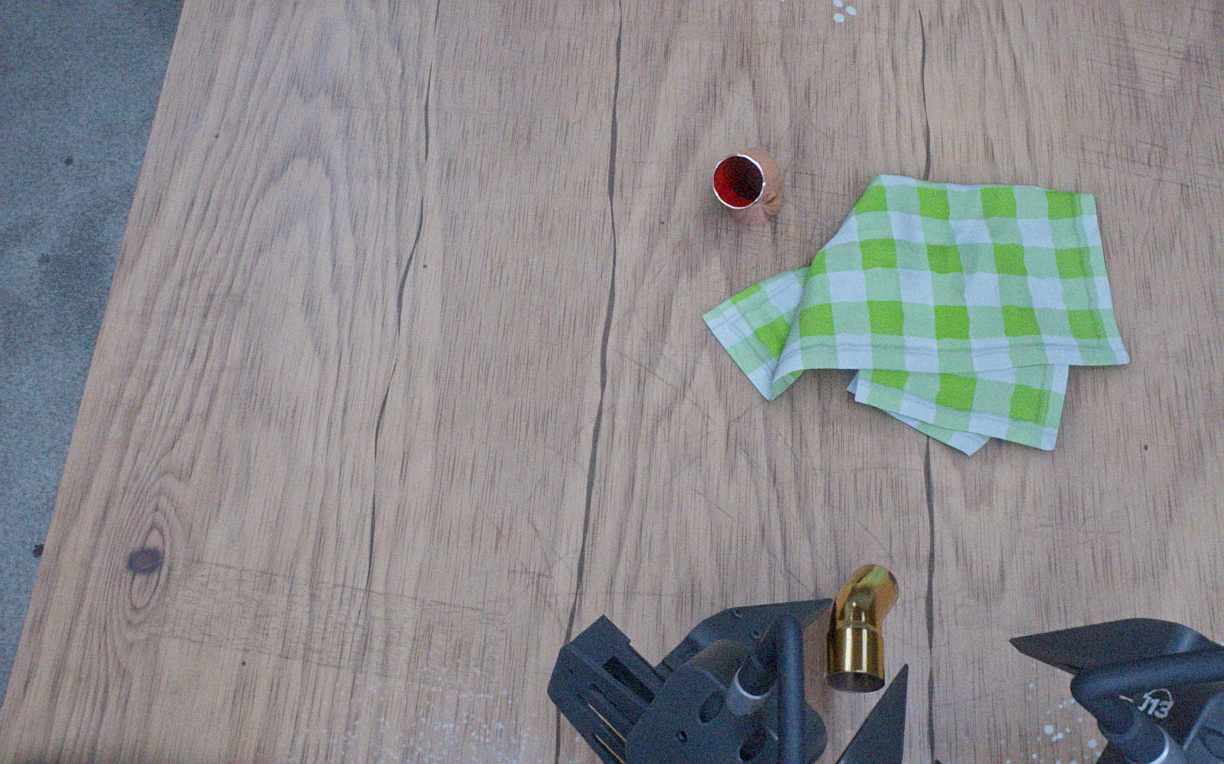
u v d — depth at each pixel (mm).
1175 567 598
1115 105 702
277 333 672
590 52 735
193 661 603
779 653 330
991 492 617
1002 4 734
